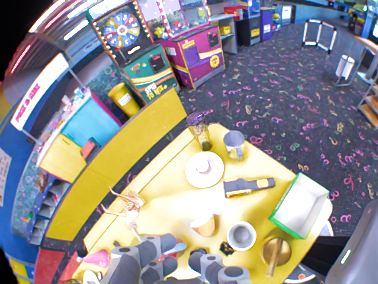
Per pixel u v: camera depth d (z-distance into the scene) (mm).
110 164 765
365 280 131
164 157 1071
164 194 621
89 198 735
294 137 1495
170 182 644
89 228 1337
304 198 521
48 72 741
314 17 4521
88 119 1355
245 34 2529
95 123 1467
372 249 155
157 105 805
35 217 1069
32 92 650
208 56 1858
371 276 130
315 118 1576
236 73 2222
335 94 1739
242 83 2058
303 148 1420
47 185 1271
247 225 441
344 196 1122
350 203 1078
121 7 811
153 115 827
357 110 1553
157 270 113
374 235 166
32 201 1174
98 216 1399
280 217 506
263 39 2792
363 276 137
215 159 652
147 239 121
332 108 1618
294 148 1436
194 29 1510
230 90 2009
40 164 964
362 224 215
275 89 1902
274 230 491
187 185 625
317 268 484
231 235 458
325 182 1222
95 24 751
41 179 1187
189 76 1892
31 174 1088
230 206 558
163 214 579
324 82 1892
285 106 1722
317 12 4339
